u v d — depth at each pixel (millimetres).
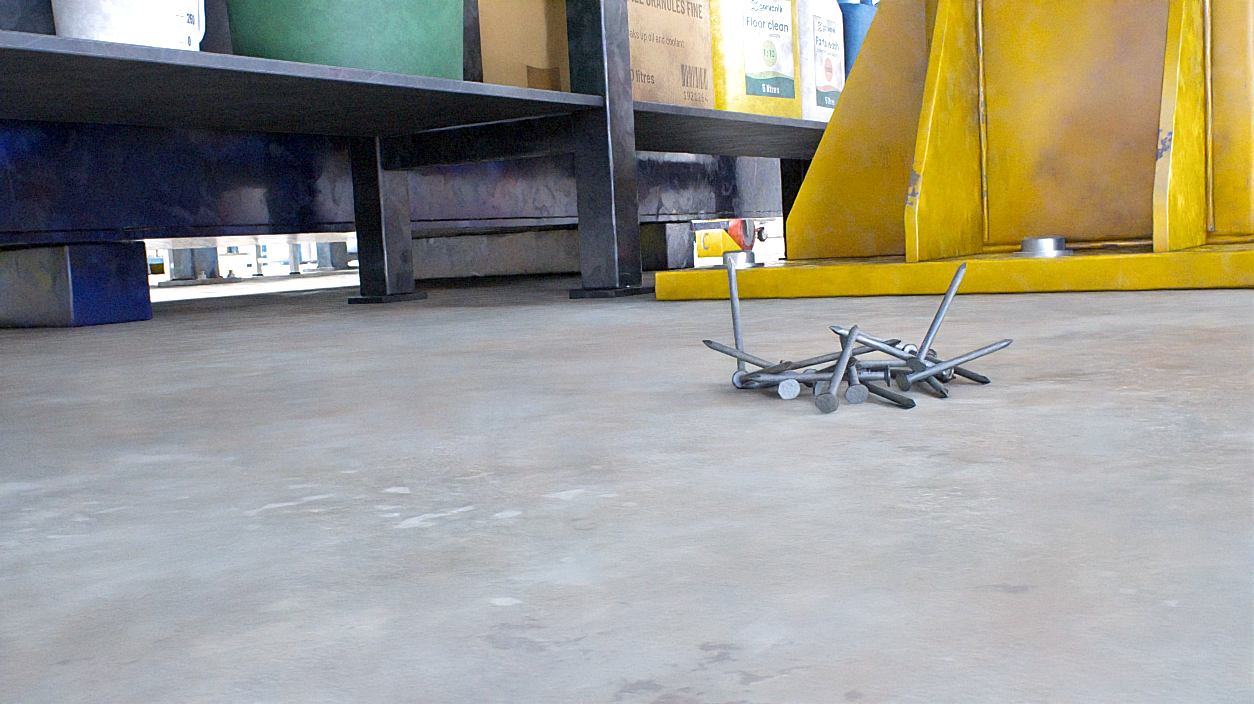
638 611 199
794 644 179
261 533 271
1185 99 1000
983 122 1185
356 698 167
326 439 406
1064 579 203
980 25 1177
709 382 505
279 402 519
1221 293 862
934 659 170
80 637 201
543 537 253
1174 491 262
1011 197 1184
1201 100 1063
